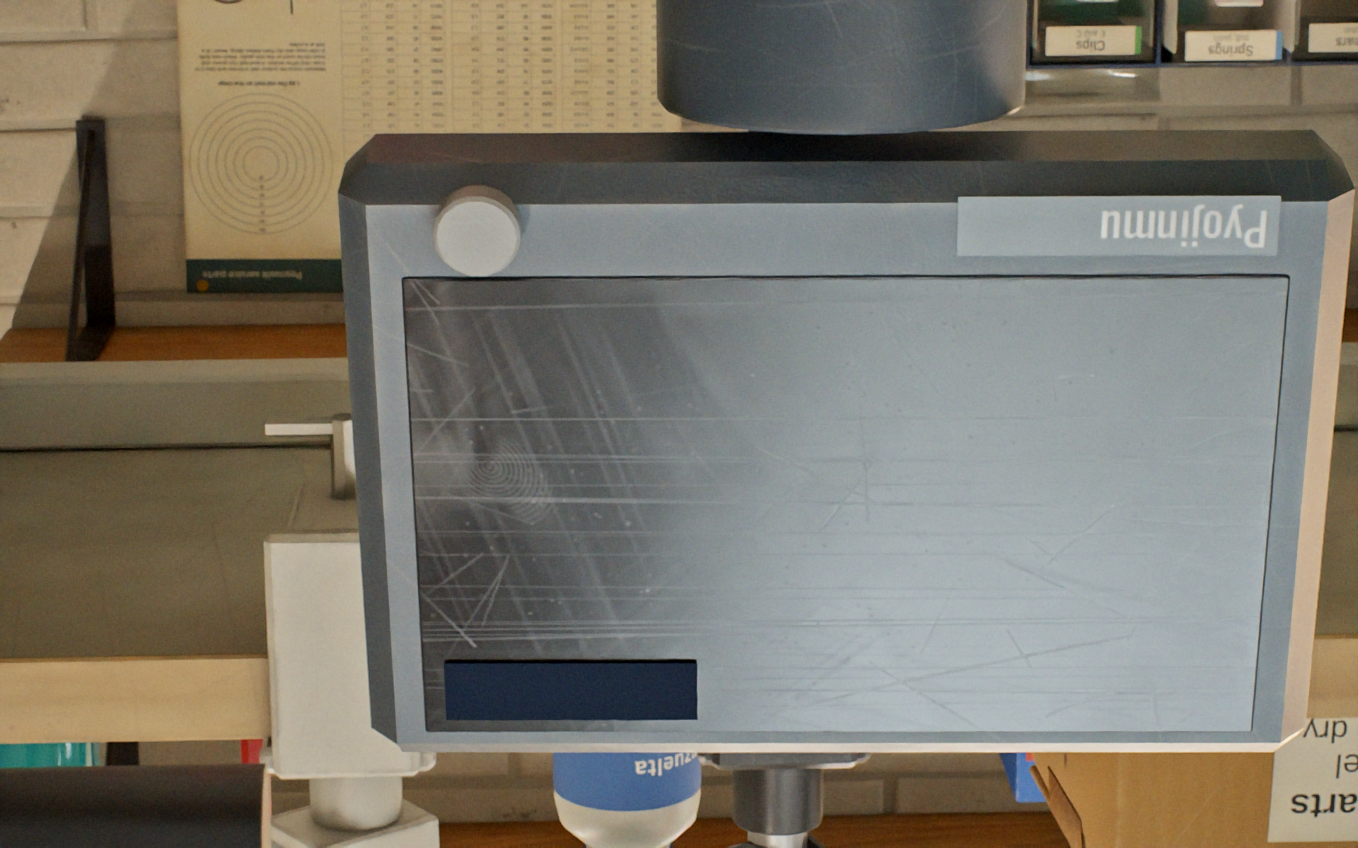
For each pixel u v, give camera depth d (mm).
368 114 2747
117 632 915
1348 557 974
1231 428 421
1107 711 441
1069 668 438
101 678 893
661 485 426
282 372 1096
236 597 945
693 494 427
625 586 433
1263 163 409
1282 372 418
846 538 429
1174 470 424
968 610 434
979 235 409
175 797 215
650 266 412
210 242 2771
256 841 213
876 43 401
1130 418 421
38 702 894
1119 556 430
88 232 2759
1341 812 990
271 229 2770
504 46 2736
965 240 410
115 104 2741
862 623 435
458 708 442
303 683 885
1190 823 986
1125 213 408
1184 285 412
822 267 412
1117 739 444
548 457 425
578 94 2749
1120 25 2743
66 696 894
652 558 431
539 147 415
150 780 217
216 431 1097
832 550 430
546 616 436
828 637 436
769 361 418
